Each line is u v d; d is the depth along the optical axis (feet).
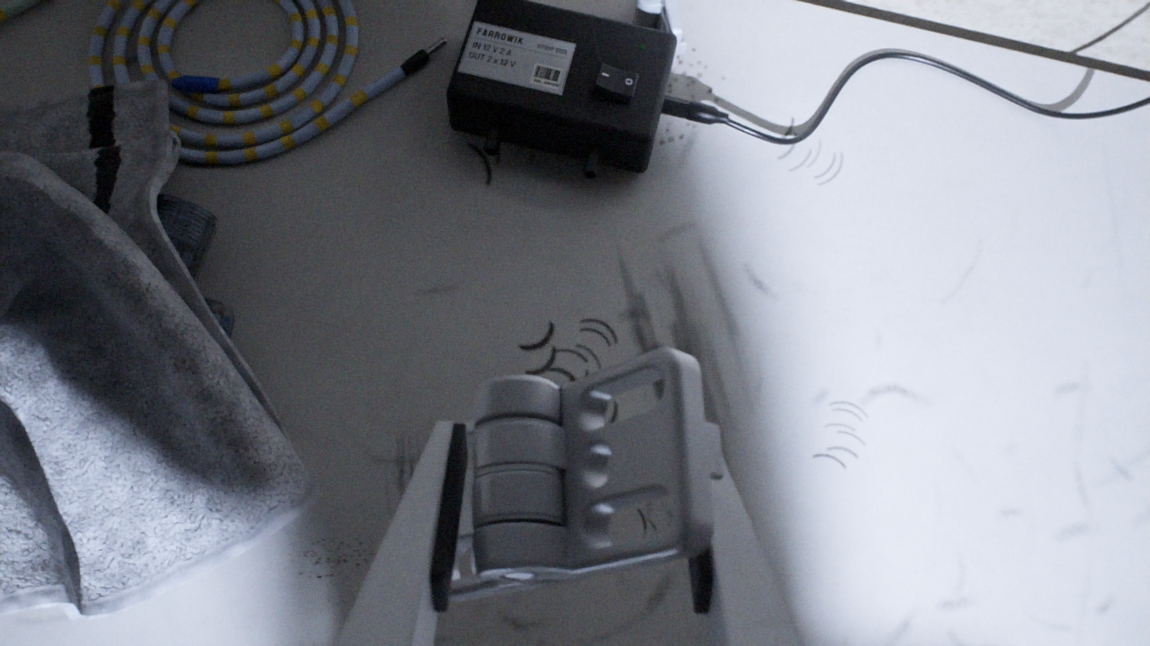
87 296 1.309
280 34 1.613
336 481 1.342
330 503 1.331
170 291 1.253
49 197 1.199
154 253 1.312
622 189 1.540
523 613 1.291
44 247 1.275
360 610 0.408
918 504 1.378
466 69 1.469
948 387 1.447
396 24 1.634
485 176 1.535
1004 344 1.478
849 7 1.783
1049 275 1.527
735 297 1.481
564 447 0.487
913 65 1.664
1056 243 1.550
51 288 1.319
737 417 1.410
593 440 0.476
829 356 1.454
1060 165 1.606
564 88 1.468
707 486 0.436
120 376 1.320
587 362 1.429
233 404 1.232
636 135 1.447
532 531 0.457
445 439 0.509
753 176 1.563
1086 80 1.674
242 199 1.495
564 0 1.672
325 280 1.453
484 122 1.499
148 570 1.252
